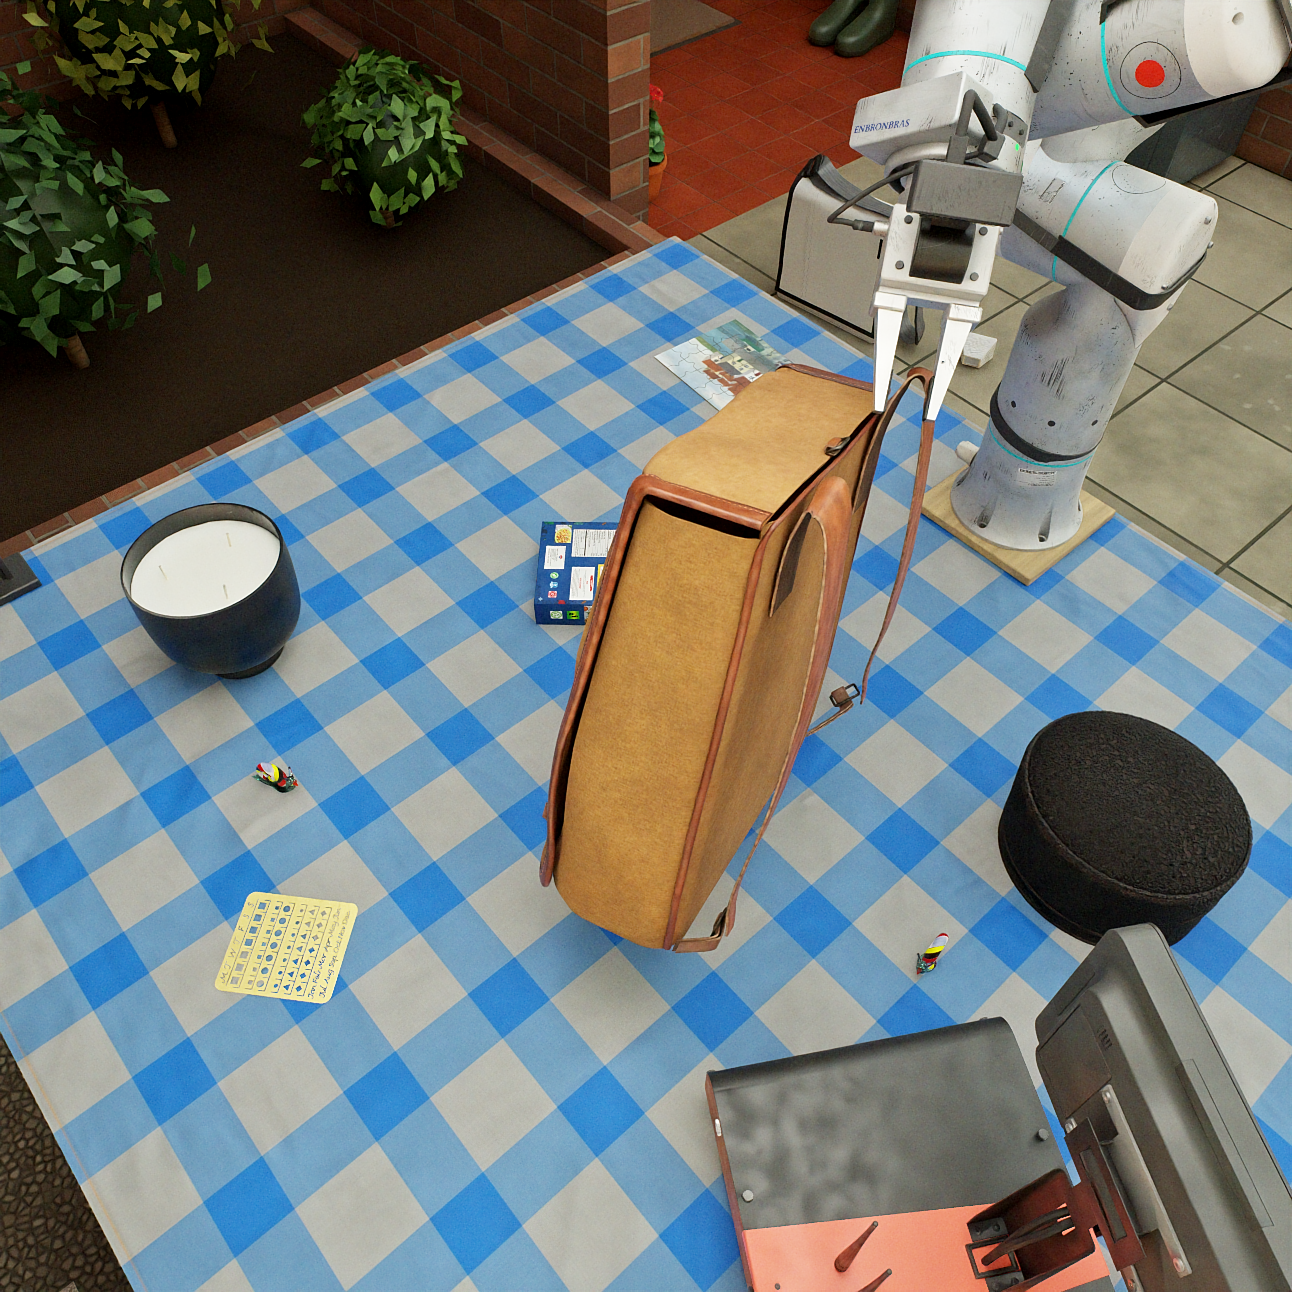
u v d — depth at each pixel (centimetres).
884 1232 79.5
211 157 307.2
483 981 99.1
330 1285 84.2
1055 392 115.0
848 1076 86.4
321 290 268.3
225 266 274.3
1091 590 128.9
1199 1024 61.3
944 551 132.6
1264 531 243.8
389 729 115.9
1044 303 114.8
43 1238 155.3
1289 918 103.5
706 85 372.7
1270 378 277.3
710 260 170.5
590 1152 90.3
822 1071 86.6
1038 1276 70.6
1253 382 276.3
